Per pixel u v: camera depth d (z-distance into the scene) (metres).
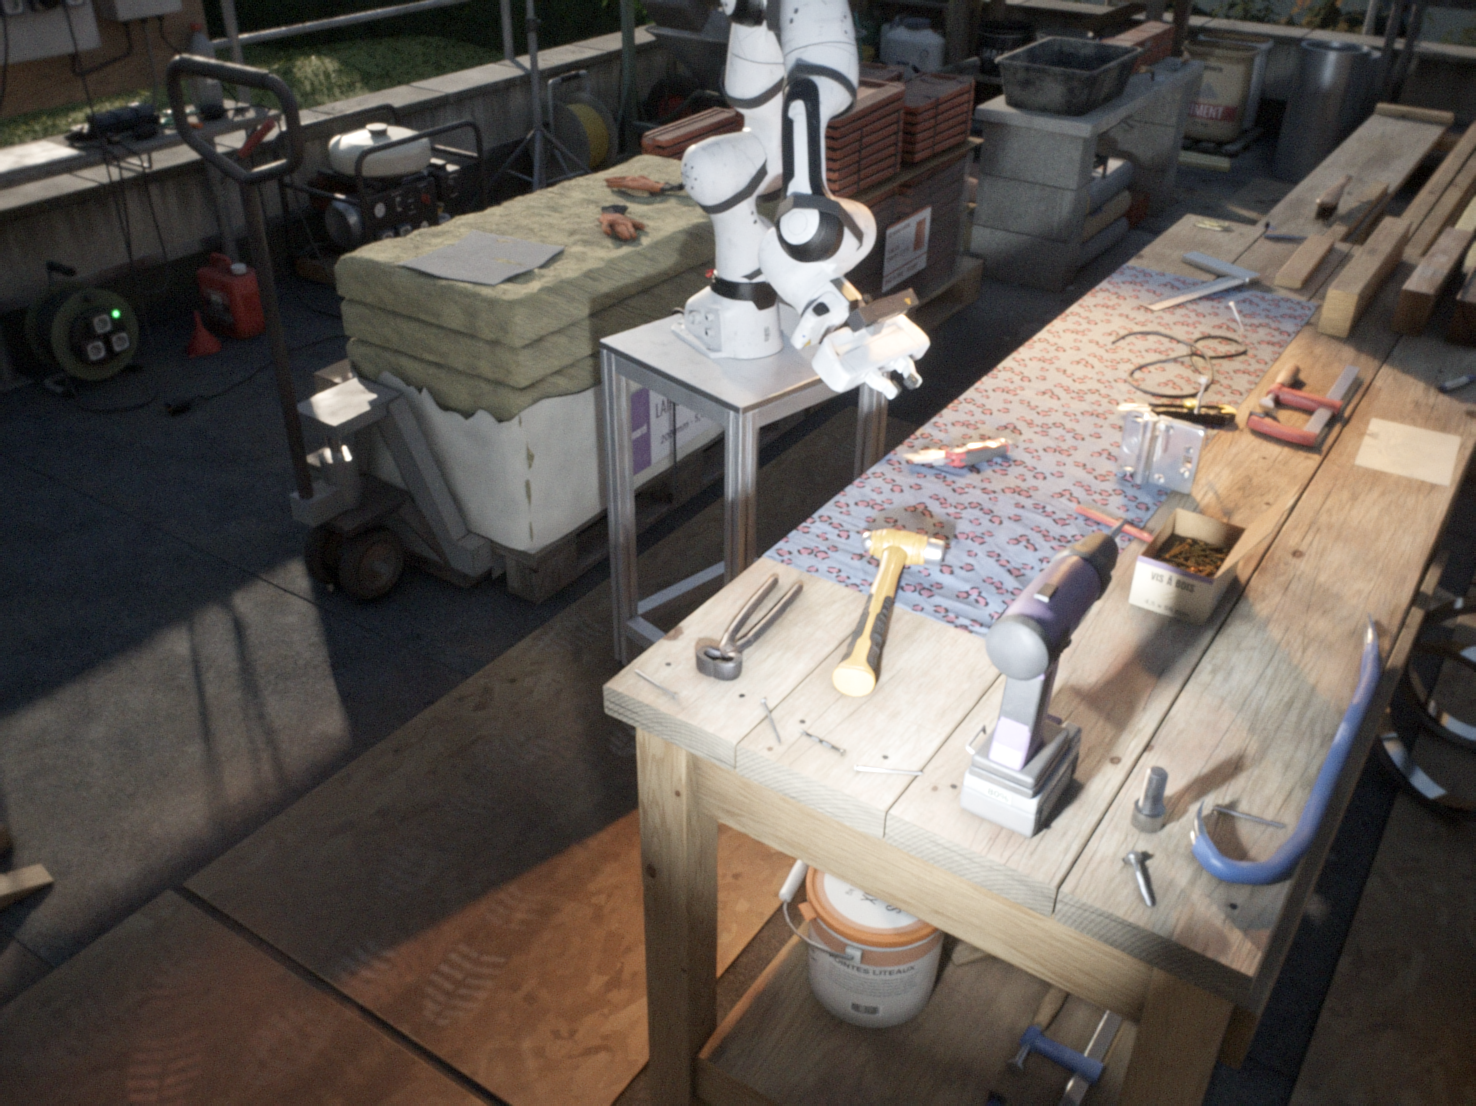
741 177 2.181
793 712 1.392
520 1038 2.029
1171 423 1.770
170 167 4.343
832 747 1.338
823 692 1.422
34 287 4.098
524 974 2.133
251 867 2.327
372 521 2.933
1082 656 1.483
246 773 2.551
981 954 1.899
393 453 2.969
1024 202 4.735
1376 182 3.721
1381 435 1.966
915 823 1.252
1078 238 4.792
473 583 3.089
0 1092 1.938
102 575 3.141
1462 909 2.276
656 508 3.399
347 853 2.359
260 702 2.738
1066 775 1.276
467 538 3.037
